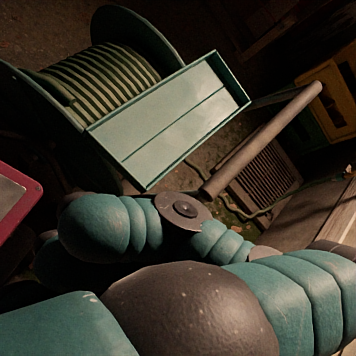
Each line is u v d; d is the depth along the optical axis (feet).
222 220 4.793
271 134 1.810
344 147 6.679
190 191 1.553
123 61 2.258
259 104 2.533
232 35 4.785
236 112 2.424
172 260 0.223
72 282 0.195
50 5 3.096
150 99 1.999
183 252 0.214
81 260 0.181
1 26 2.787
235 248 0.229
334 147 6.801
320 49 5.583
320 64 4.431
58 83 1.894
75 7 3.279
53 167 2.196
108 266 0.213
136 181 1.845
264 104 2.516
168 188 4.145
